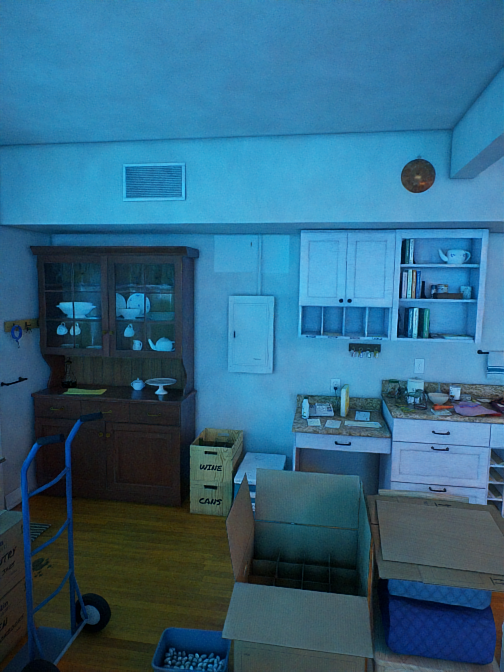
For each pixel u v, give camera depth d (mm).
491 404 3428
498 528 1743
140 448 3710
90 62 2087
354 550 2038
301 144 3050
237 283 3884
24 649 2246
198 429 4080
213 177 3164
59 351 3832
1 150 3384
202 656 2144
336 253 3424
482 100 2336
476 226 3180
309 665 1637
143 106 2596
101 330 4103
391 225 3190
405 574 1463
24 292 3764
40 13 1712
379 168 2990
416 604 1681
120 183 3271
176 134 3074
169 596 2651
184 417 3745
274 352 3898
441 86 2285
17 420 3728
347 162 3017
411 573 1469
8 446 3630
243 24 1765
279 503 2082
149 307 3984
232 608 1540
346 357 3809
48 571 2865
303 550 2074
